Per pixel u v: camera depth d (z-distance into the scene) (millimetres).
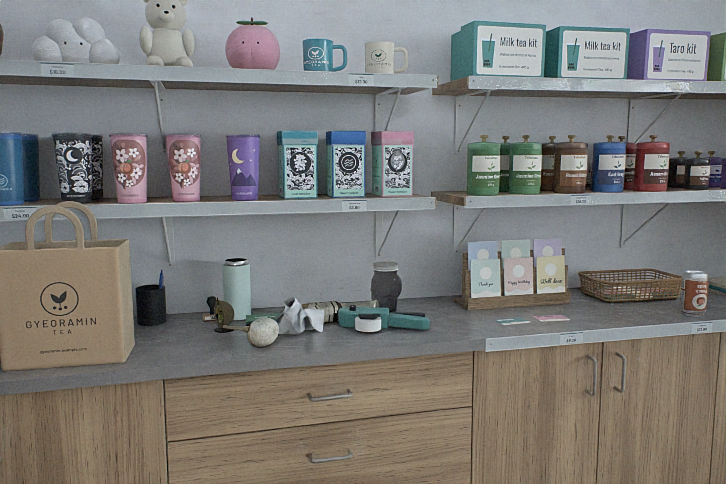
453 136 1908
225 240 1777
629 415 1697
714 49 1881
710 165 2054
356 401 1487
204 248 1765
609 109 2031
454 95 1884
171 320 1698
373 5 1788
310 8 1745
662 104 2078
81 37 1455
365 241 1884
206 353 1418
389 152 1670
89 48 1467
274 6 1719
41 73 1366
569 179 1779
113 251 1322
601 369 1656
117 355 1355
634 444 1715
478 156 1703
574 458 1672
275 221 1805
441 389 1541
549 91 1779
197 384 1383
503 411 1595
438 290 1969
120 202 1493
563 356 1617
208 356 1397
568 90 1693
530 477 1645
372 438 1512
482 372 1563
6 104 1590
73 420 1327
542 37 1700
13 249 1398
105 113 1650
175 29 1520
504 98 1932
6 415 1292
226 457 1425
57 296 1313
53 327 1321
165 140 1693
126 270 1407
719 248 2222
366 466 1518
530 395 1609
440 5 1838
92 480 1356
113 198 1646
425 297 1954
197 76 1449
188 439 1401
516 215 2001
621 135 2056
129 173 1474
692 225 2179
